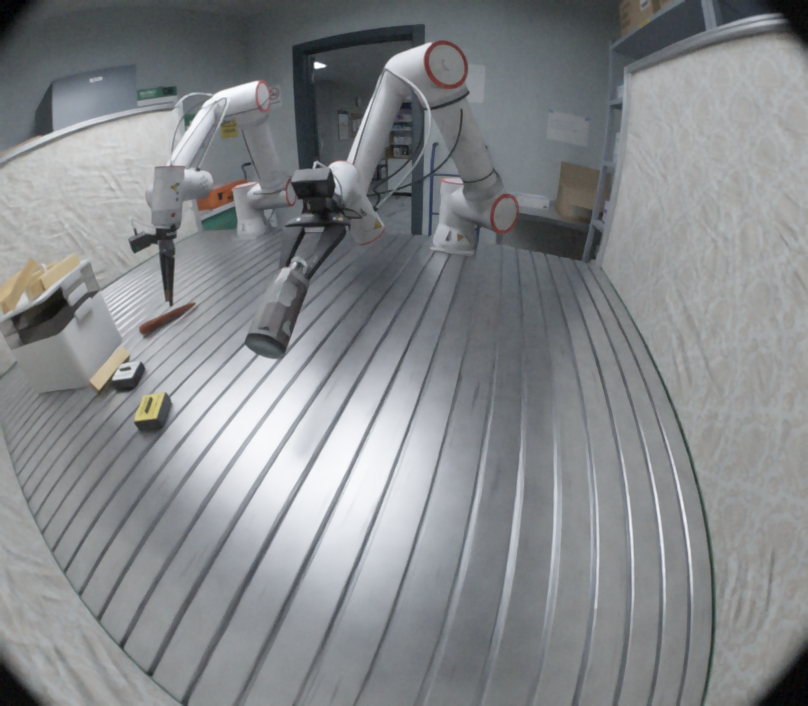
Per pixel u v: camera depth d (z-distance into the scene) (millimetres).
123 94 758
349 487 356
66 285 386
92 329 485
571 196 1512
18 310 301
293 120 2066
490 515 322
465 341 588
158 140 932
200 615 204
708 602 154
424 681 181
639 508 296
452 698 157
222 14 1226
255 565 274
